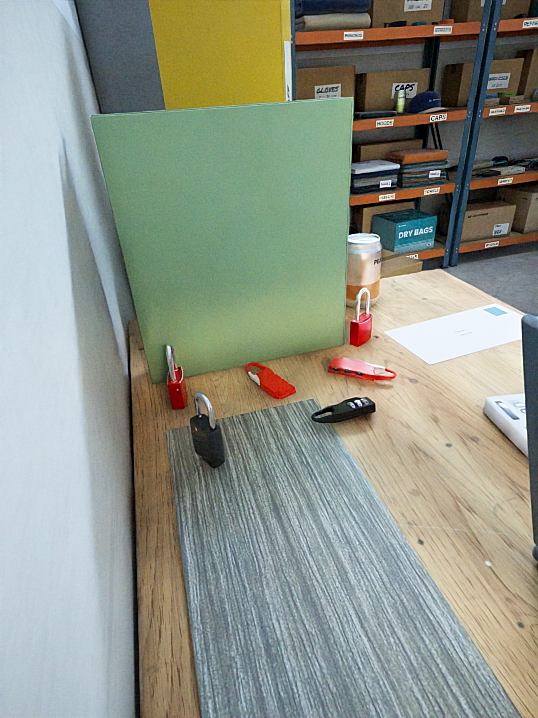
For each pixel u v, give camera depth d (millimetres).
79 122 683
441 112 2509
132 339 735
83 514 257
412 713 282
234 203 533
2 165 235
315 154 533
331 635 323
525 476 441
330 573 362
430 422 516
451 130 3101
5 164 241
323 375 612
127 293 970
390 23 2335
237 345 626
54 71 519
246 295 594
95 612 245
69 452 252
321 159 538
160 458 490
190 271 556
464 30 2342
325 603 342
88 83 1108
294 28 2135
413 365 621
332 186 558
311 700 290
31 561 170
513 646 313
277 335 637
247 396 580
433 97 2538
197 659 314
